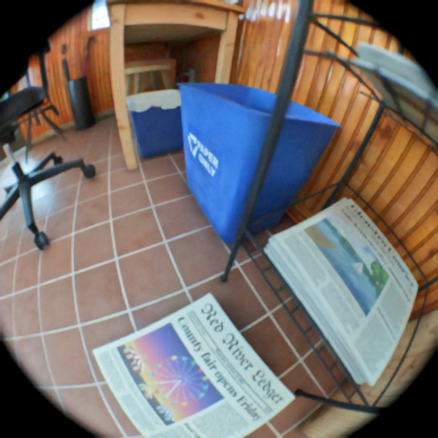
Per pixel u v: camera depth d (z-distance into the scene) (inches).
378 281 8.05
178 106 25.44
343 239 10.18
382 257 9.44
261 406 6.98
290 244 9.43
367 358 4.83
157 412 5.96
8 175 23.68
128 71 23.20
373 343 5.35
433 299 6.68
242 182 12.09
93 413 5.25
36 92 8.39
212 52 25.50
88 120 40.83
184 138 19.42
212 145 13.43
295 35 2.84
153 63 31.13
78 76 31.45
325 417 6.02
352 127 12.36
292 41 3.04
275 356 12.15
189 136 17.57
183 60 37.40
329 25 7.50
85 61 27.73
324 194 18.53
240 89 18.94
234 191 13.16
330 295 7.45
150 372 8.04
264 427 7.04
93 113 42.57
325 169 17.27
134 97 25.12
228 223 16.63
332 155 15.79
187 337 10.28
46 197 20.73
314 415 7.12
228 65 20.91
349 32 6.47
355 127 12.07
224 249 19.48
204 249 19.16
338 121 13.45
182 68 39.95
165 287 15.67
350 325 6.26
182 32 18.89
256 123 8.40
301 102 16.30
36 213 18.15
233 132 10.12
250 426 5.77
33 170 17.51
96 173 26.11
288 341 13.20
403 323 5.77
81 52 25.24
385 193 11.51
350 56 8.32
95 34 22.74
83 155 30.36
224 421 6.08
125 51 32.53
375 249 9.90
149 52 39.10
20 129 28.98
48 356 7.30
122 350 8.64
